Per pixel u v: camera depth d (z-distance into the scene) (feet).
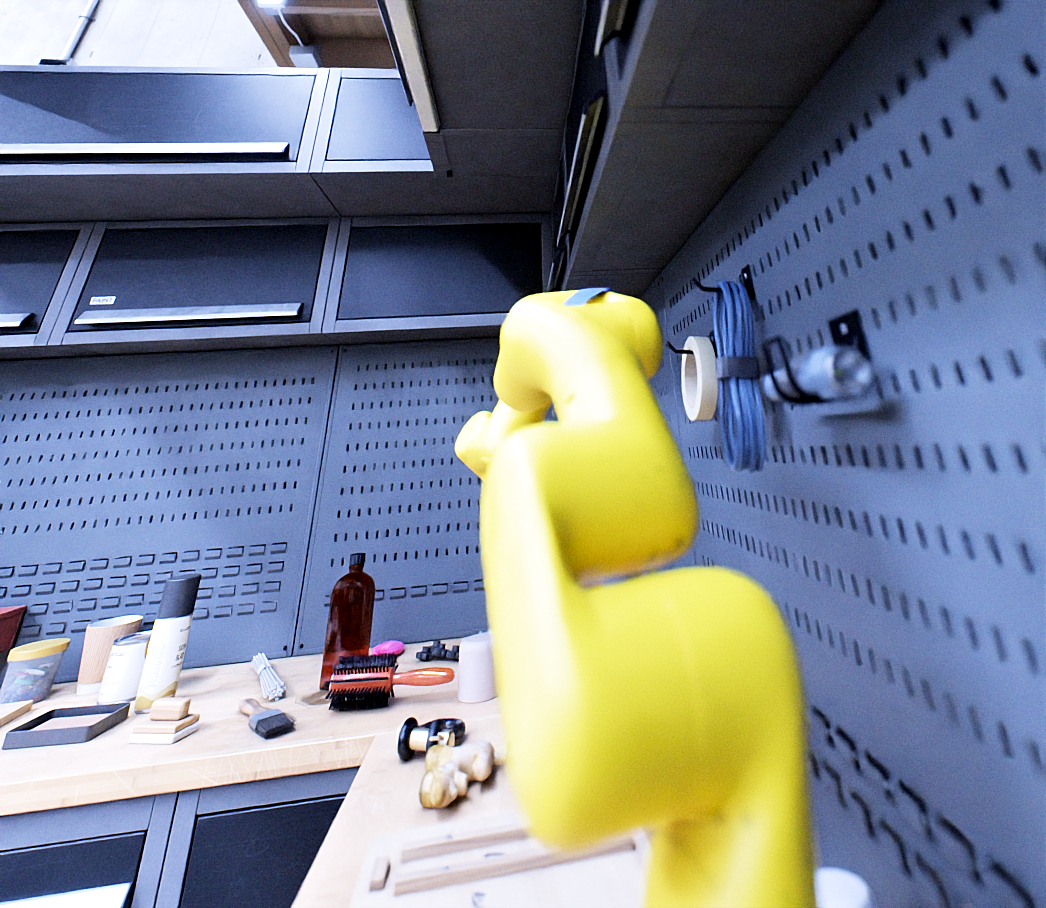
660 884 0.969
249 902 2.804
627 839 2.000
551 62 3.647
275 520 4.885
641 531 1.269
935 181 1.380
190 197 5.074
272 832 2.927
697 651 1.025
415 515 5.013
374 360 5.608
